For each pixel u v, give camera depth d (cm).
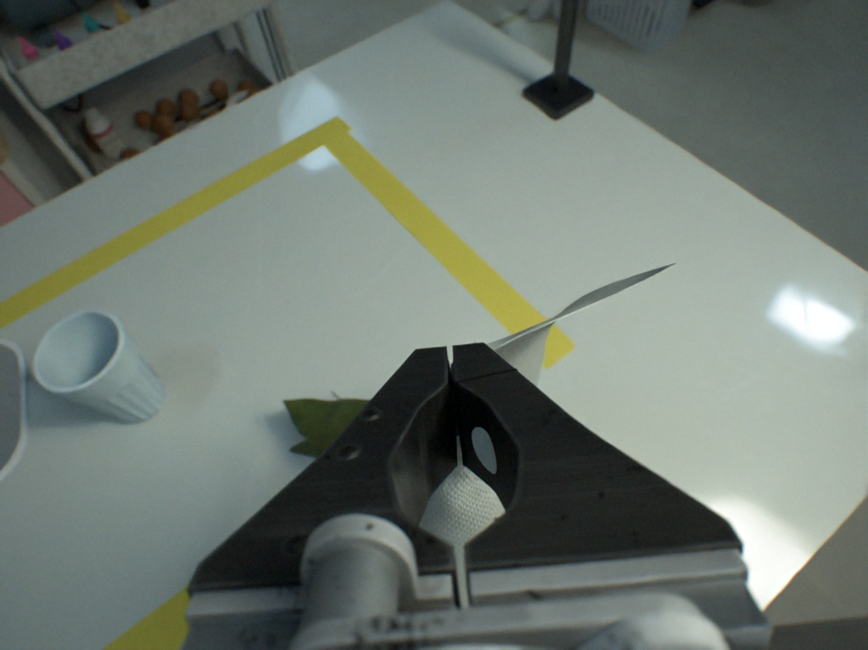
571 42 59.9
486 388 13.2
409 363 14.8
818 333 48.5
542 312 51.5
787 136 161.8
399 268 55.2
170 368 51.2
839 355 47.3
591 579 8.1
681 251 53.9
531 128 64.2
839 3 193.8
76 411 49.6
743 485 42.4
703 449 44.0
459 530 20.4
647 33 189.4
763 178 154.1
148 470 46.3
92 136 110.2
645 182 58.8
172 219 60.8
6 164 69.9
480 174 61.0
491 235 56.6
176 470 46.2
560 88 64.5
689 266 53.0
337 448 11.7
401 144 64.3
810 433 44.0
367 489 10.4
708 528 8.6
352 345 51.1
